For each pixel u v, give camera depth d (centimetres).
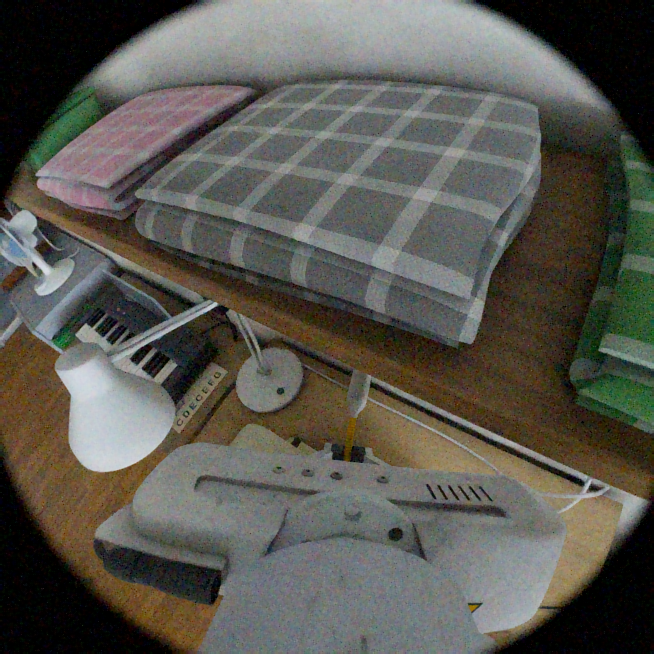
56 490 143.1
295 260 12.4
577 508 50.8
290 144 15.9
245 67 26.2
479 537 10.5
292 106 19.1
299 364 75.7
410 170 12.7
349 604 5.8
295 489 14.3
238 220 13.5
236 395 75.5
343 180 13.1
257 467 15.8
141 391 36.0
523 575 10.5
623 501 51.3
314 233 11.6
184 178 16.0
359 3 17.7
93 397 31.5
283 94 20.8
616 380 8.2
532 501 13.6
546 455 10.7
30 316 112.2
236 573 10.9
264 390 72.7
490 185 11.4
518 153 12.4
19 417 173.7
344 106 17.7
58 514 135.4
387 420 66.4
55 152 31.5
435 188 11.8
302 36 21.5
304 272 12.4
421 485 15.6
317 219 12.0
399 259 10.2
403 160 13.3
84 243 138.1
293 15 20.3
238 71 26.9
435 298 10.2
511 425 10.4
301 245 12.5
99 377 31.4
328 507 11.6
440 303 10.2
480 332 12.0
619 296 8.6
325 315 13.7
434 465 60.0
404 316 11.0
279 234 13.2
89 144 24.9
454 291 9.6
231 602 6.9
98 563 120.6
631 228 9.7
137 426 33.9
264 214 12.9
